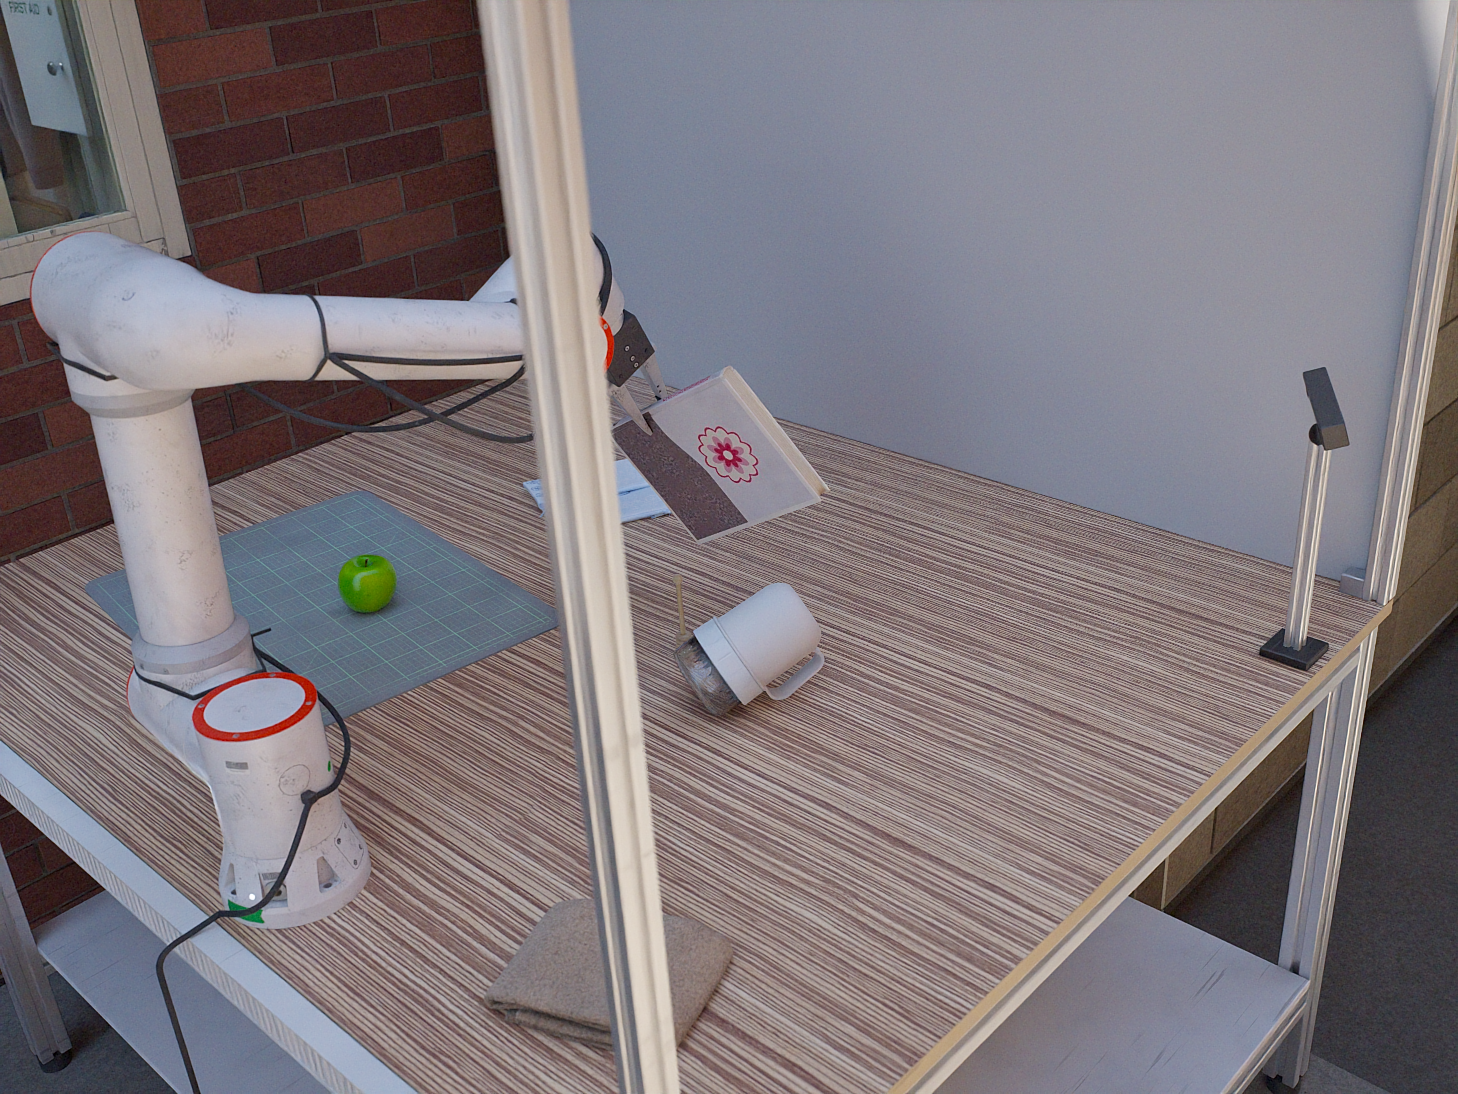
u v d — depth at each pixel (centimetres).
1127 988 214.1
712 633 169.6
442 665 187.3
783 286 242.7
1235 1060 201.0
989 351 218.9
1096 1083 198.9
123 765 171.9
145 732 178.0
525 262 73.6
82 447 248.8
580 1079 125.7
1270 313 186.6
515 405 267.7
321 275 272.9
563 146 71.2
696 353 263.2
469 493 234.5
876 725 170.3
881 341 232.6
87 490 251.4
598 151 261.3
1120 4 185.1
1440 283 169.9
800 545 211.8
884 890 144.9
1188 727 166.3
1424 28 162.0
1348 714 193.1
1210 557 201.5
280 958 141.2
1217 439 198.3
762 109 231.7
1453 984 262.7
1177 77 183.5
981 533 211.8
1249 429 194.5
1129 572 199.1
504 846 154.5
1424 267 169.2
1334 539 191.9
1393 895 284.1
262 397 151.5
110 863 156.2
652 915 92.6
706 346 260.7
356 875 148.5
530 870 150.8
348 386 283.9
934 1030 128.3
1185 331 195.6
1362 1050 250.6
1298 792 314.2
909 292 225.1
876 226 224.8
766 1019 130.6
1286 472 193.1
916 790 159.0
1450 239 168.1
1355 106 170.1
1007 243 209.7
